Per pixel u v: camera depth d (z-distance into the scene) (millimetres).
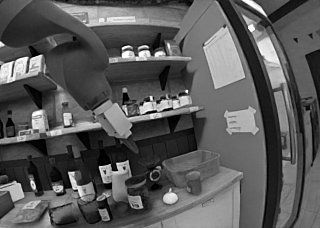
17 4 94
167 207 404
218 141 704
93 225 324
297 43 1850
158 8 1060
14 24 109
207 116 776
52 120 684
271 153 386
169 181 624
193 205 403
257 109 439
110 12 903
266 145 417
